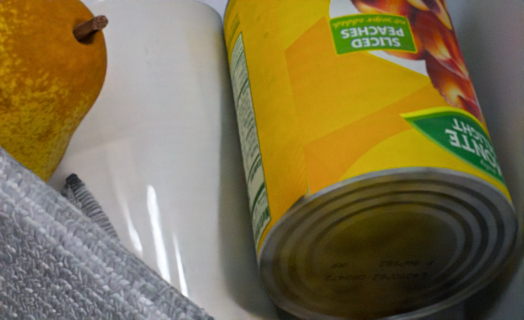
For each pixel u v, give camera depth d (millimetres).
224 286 349
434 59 337
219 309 345
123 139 357
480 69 387
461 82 339
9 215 276
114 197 353
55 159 337
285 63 339
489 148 328
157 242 347
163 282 275
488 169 317
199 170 358
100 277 271
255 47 354
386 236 323
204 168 360
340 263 331
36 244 275
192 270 346
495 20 372
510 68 356
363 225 318
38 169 330
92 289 271
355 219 316
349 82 324
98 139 360
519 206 346
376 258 331
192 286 344
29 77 305
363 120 314
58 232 274
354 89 322
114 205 353
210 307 344
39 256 276
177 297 273
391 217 317
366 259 331
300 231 317
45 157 328
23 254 278
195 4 382
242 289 353
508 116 357
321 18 342
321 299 345
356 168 304
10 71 304
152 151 355
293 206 310
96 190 356
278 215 314
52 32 306
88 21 306
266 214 321
